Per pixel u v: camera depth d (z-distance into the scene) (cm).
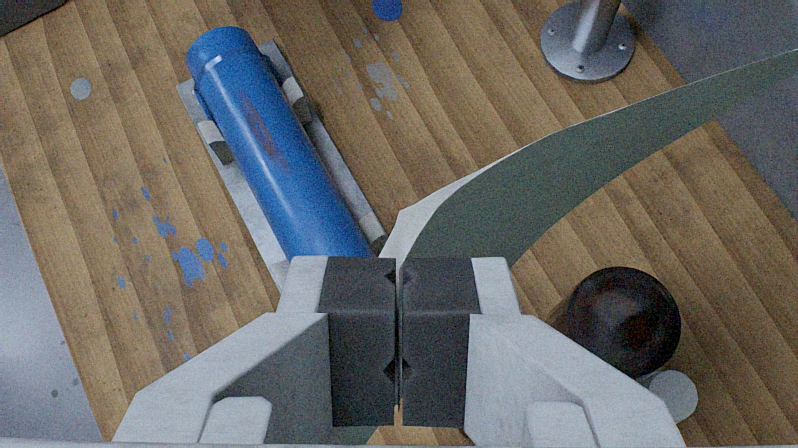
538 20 65.2
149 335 57.5
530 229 28.7
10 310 153.8
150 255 59.9
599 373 7.3
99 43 67.5
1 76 67.0
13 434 144.6
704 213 58.0
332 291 8.9
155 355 57.0
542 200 22.7
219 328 57.4
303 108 59.8
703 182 58.9
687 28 58.4
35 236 61.2
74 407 145.7
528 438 6.5
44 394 147.0
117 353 57.2
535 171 16.2
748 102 55.8
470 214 16.7
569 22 64.0
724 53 55.6
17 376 148.7
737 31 52.8
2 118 65.4
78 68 66.7
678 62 62.0
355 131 62.6
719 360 54.0
